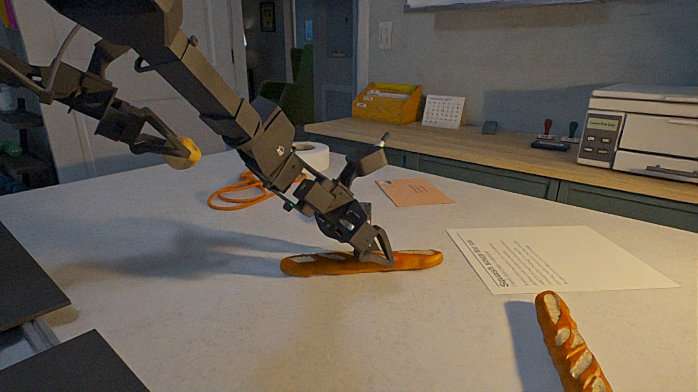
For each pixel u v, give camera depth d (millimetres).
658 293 563
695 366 434
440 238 720
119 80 2106
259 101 448
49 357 400
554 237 725
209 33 2430
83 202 869
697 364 436
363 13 1852
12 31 2374
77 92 495
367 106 1757
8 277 537
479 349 454
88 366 389
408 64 1791
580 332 483
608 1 1281
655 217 975
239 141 422
